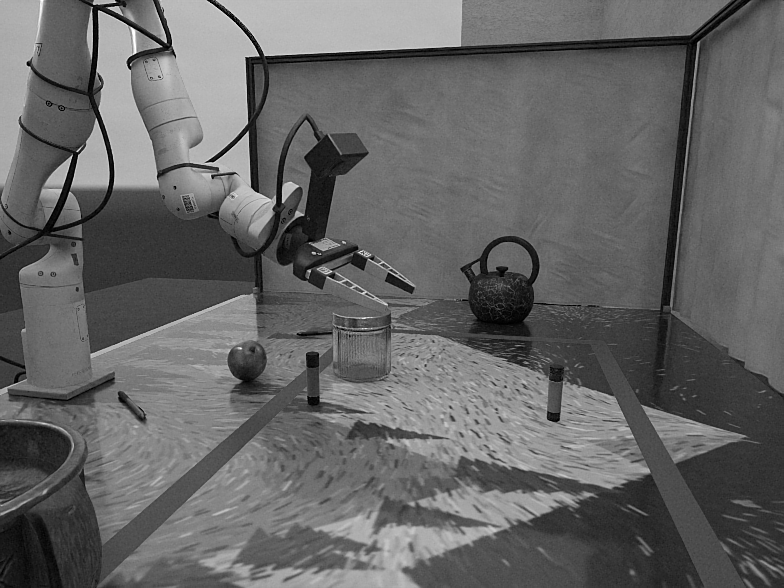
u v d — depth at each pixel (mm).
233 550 532
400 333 1340
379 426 813
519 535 558
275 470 684
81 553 384
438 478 667
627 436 784
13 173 832
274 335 1316
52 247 951
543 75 1585
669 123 1533
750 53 1159
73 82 752
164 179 743
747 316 1118
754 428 812
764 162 1067
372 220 1777
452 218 1712
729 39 1277
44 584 368
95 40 717
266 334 1325
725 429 808
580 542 547
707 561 520
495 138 1643
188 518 584
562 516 591
